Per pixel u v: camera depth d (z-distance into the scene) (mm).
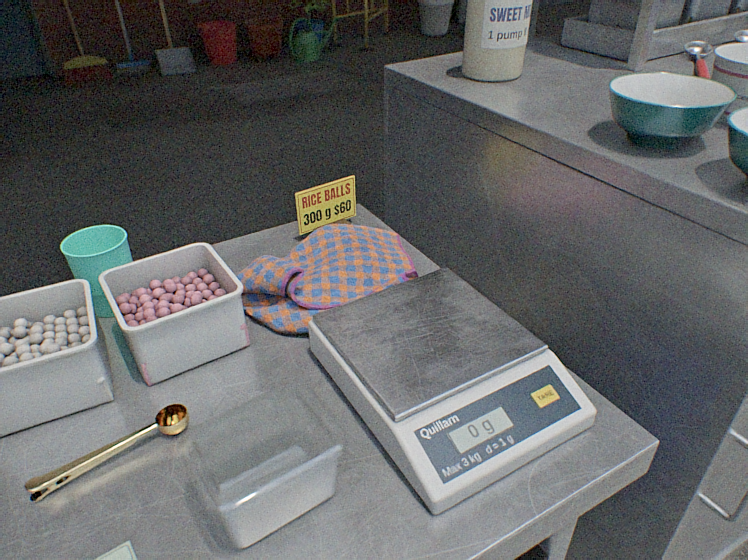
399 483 519
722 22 987
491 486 515
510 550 494
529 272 797
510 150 755
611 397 733
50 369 556
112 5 4020
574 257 713
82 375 575
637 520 763
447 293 661
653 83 681
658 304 626
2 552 475
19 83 3958
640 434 560
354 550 468
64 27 3943
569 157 671
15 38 3928
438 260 1001
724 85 632
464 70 884
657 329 637
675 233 581
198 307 604
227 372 642
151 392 619
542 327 809
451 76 897
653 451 559
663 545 735
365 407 554
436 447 504
